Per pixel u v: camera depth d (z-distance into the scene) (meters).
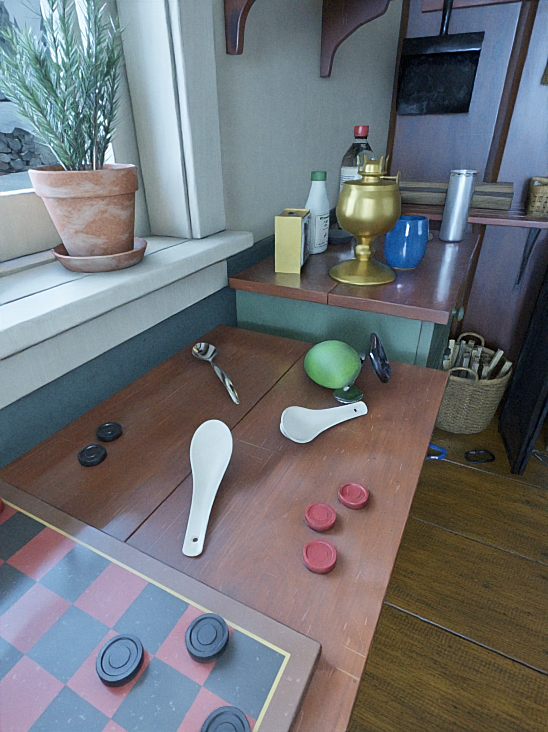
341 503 0.420
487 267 1.726
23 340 0.417
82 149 0.504
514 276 1.696
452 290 0.726
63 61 0.433
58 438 0.512
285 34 0.851
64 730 0.252
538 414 1.311
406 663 0.943
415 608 1.051
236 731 0.245
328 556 0.360
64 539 0.369
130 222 0.565
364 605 0.330
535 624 1.014
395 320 0.708
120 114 0.646
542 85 1.405
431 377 0.630
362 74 1.281
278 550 0.374
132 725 0.253
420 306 0.663
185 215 0.701
